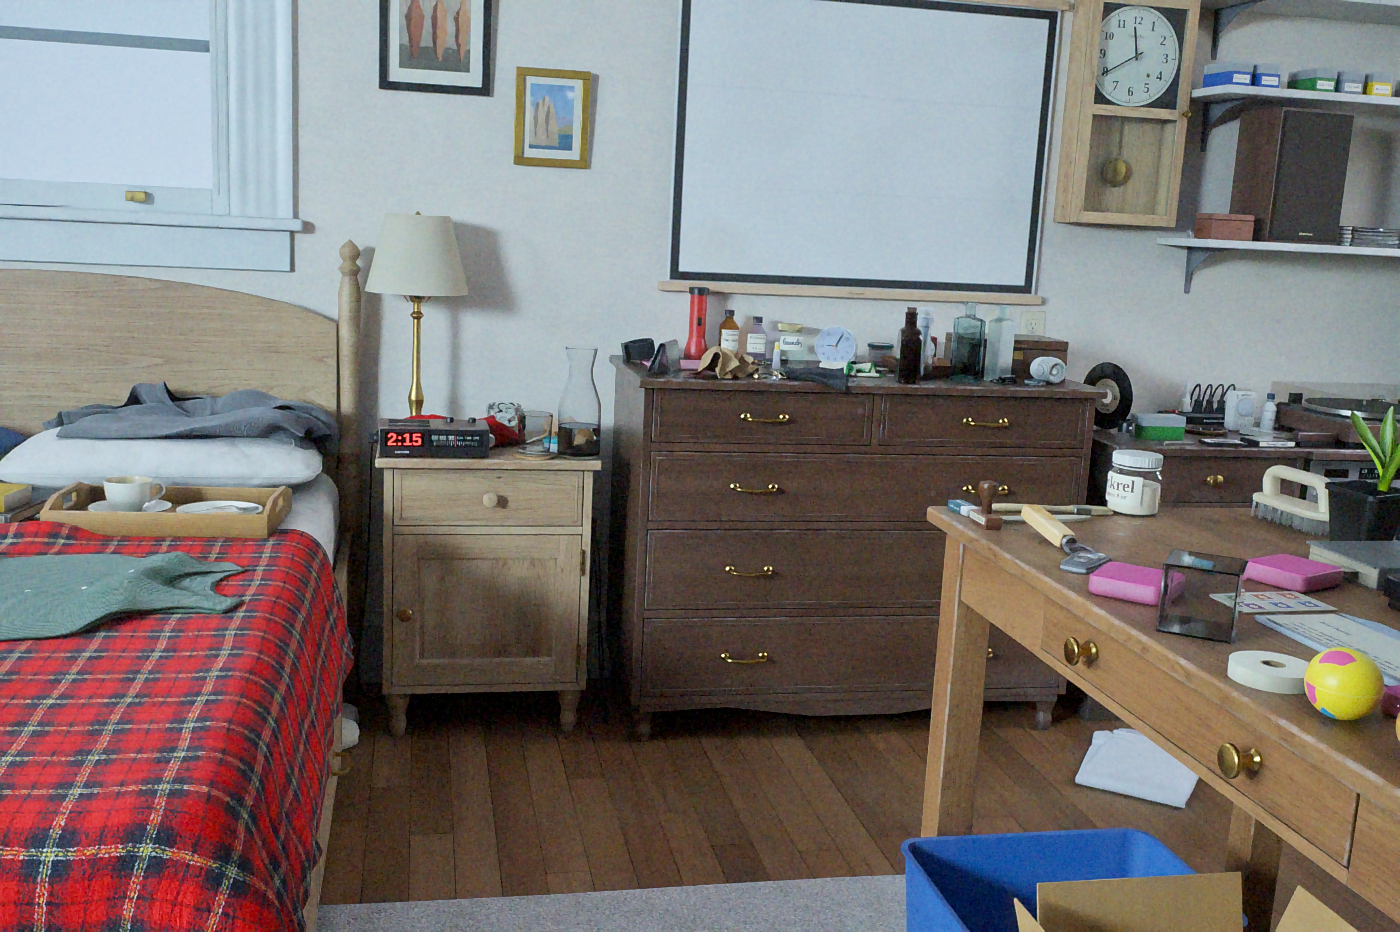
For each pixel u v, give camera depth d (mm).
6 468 2675
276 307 3167
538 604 3090
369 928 2270
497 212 3294
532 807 2771
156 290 3108
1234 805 2221
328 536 2817
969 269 3547
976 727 2037
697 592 3074
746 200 3394
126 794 1422
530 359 3379
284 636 2017
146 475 2727
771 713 3365
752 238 3416
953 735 2032
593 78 3279
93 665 1800
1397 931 2444
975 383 3155
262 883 1419
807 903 2426
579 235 3344
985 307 3593
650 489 3006
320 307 3254
